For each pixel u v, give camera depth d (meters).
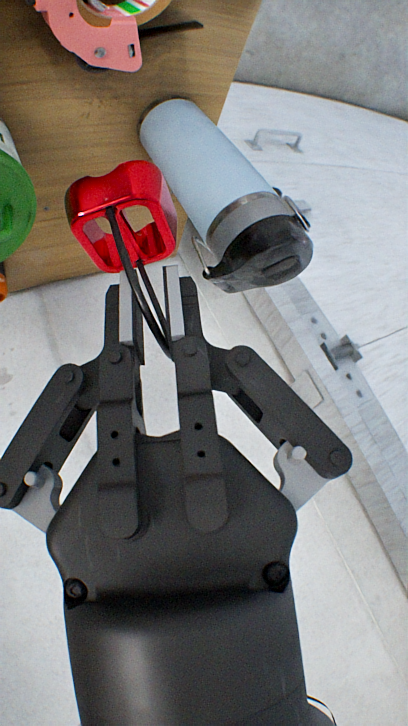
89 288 0.586
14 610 0.334
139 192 0.167
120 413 0.117
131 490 0.104
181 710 0.061
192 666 0.067
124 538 0.097
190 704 0.062
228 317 0.633
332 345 0.590
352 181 0.947
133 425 0.118
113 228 0.161
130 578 0.099
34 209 0.288
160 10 0.223
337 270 0.700
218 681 0.066
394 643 0.416
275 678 0.072
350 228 0.800
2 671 0.288
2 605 0.332
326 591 0.442
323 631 0.411
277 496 0.112
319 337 0.590
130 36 0.233
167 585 0.098
